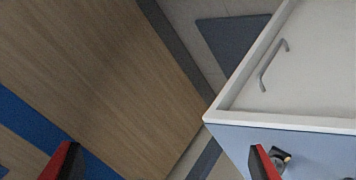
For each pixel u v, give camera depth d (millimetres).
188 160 1389
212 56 1306
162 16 1194
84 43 939
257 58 722
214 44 1218
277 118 550
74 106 937
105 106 1021
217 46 1222
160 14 1185
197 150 1413
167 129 1258
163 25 1203
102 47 987
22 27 802
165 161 1270
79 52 930
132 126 1117
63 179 71
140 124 1145
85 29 936
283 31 781
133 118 1116
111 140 1054
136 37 1086
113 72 1030
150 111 1176
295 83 643
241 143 631
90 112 981
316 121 521
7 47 781
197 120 1400
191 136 1380
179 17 1189
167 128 1257
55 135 899
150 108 1174
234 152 674
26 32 811
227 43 1192
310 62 673
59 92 897
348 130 494
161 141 1239
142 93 1135
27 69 823
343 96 582
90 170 1001
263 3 1022
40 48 842
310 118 529
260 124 560
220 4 1080
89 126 984
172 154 1298
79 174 81
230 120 582
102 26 979
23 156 840
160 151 1241
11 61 791
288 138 561
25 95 827
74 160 77
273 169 93
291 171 660
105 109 1022
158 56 1175
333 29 727
